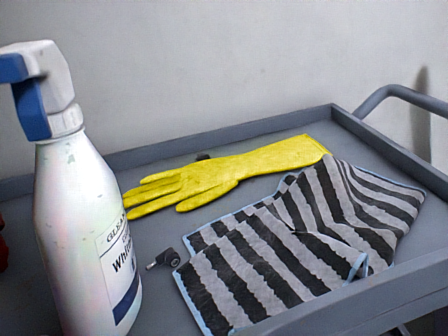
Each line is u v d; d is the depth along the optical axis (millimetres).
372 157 568
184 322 333
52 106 279
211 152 644
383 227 406
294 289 340
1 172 606
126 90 635
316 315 294
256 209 465
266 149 607
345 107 795
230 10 662
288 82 734
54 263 286
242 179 535
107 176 316
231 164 564
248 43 687
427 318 1036
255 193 505
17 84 255
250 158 577
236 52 684
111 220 309
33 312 370
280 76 725
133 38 620
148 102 652
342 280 343
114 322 315
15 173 613
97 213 295
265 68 711
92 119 629
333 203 435
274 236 395
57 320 357
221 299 340
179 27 639
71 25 588
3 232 499
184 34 645
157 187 536
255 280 351
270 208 438
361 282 313
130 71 630
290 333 289
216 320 326
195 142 650
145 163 630
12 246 469
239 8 666
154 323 337
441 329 838
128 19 611
